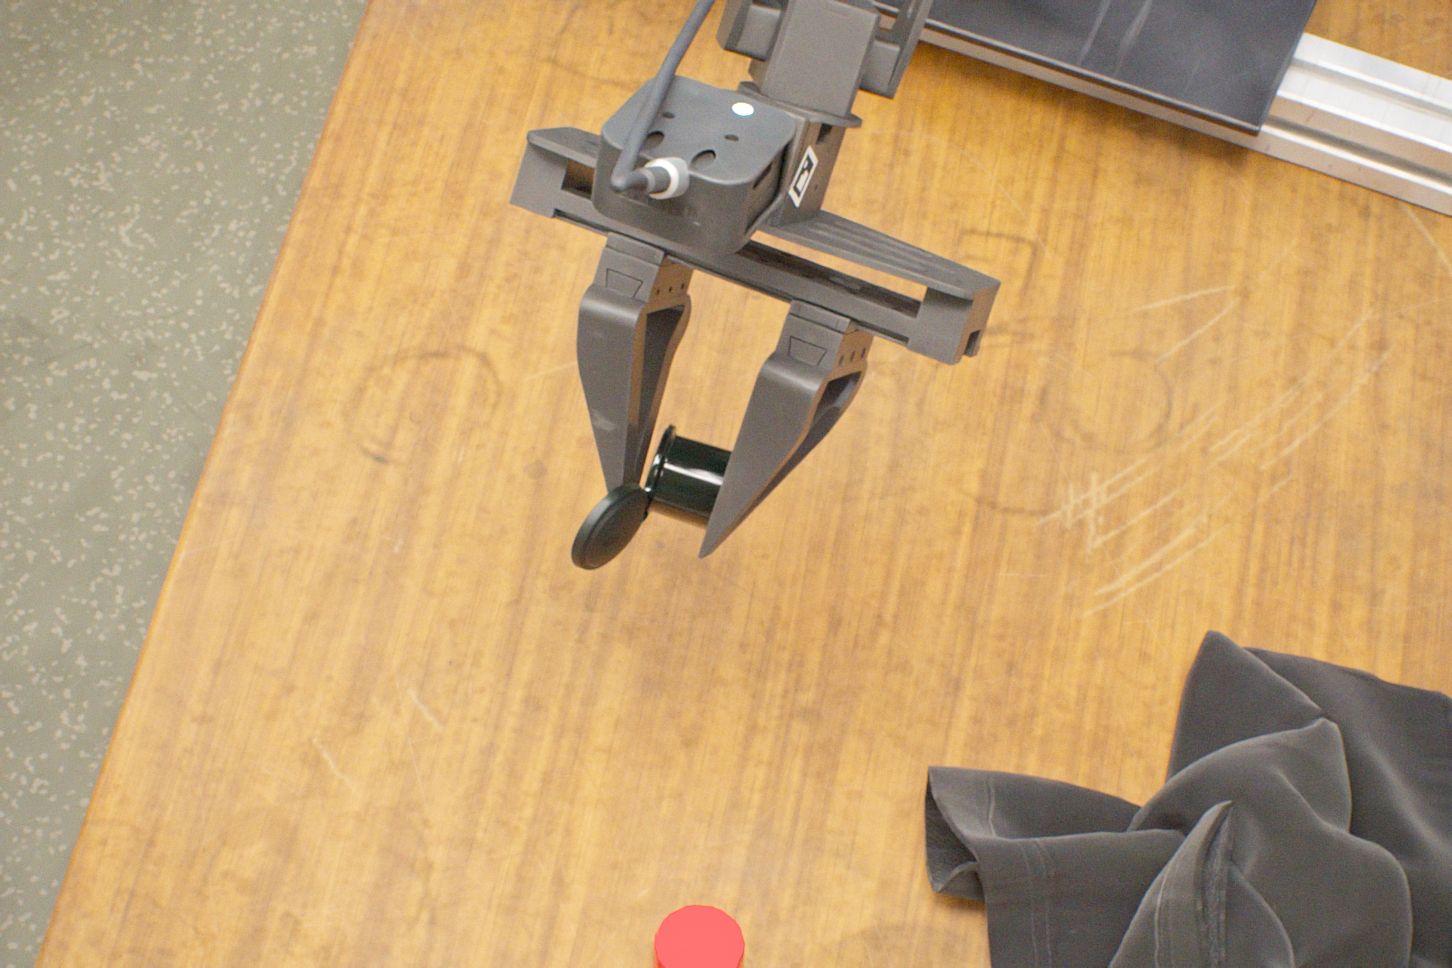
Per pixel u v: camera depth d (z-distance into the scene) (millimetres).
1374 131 1426
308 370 1373
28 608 2329
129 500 2387
